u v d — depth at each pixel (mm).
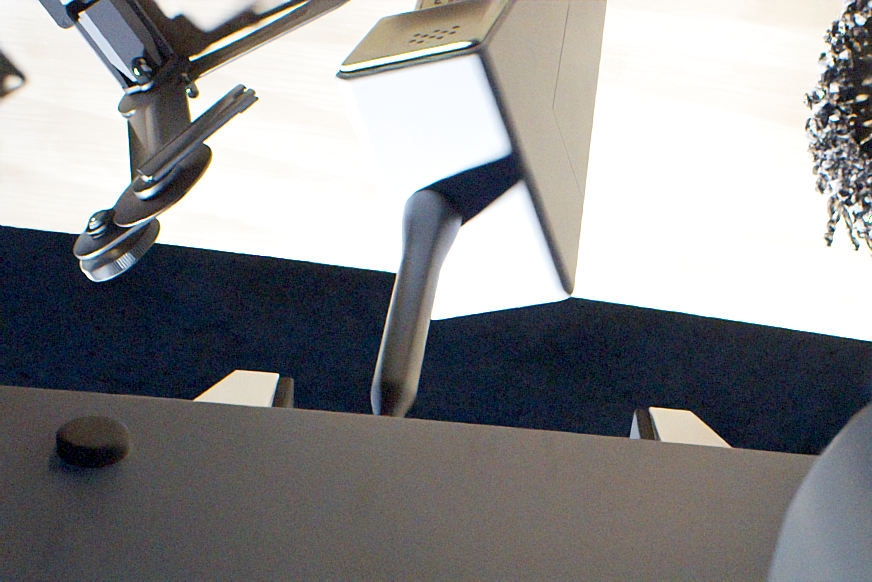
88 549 101
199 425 118
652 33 522
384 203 359
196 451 114
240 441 117
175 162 439
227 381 174
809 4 509
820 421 1700
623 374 1654
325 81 543
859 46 522
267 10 518
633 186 578
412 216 349
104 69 539
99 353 1655
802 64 529
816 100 509
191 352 1650
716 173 571
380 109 335
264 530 107
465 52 324
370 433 121
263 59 535
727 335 1600
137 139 493
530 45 367
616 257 608
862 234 552
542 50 380
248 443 117
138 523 105
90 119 558
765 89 539
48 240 1520
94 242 449
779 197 579
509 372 1659
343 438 120
